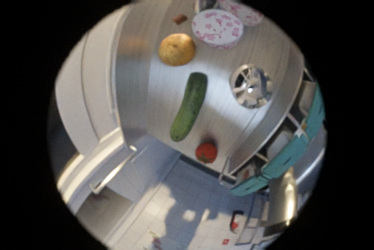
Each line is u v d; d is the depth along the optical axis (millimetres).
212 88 169
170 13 89
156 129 305
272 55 78
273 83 105
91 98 185
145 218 848
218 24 72
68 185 98
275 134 103
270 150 102
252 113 157
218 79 154
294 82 57
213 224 944
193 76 140
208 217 1036
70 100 104
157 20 99
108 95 240
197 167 1707
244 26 68
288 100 75
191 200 1224
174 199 1184
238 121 180
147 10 56
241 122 178
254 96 78
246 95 82
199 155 219
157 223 840
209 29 83
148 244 518
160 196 1167
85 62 96
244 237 658
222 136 215
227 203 1249
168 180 1396
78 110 146
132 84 176
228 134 206
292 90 64
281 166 77
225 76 146
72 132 141
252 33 71
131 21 61
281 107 92
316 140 66
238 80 80
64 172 102
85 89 149
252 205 1070
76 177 157
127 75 150
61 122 1104
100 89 203
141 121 275
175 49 122
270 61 88
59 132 854
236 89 87
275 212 61
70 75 66
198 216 1036
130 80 165
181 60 139
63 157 666
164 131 292
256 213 1052
